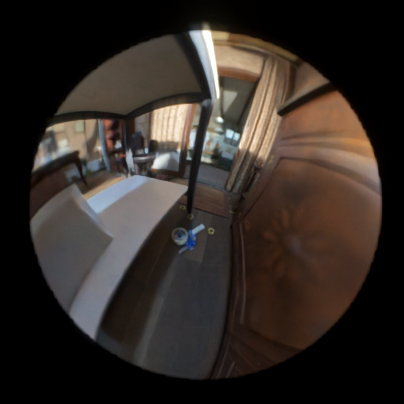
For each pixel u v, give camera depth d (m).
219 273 0.300
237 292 0.155
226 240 0.489
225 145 2.850
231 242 0.481
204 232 0.511
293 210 0.113
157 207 0.295
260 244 0.199
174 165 1.140
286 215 0.131
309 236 0.055
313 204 0.060
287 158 0.135
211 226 0.567
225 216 0.685
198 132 0.249
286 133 0.105
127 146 0.312
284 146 0.134
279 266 0.091
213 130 2.351
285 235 0.118
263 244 0.185
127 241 0.143
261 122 0.405
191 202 0.540
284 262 0.087
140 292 0.122
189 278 0.257
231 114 1.470
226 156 2.799
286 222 0.125
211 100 0.129
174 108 0.467
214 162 3.103
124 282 0.117
